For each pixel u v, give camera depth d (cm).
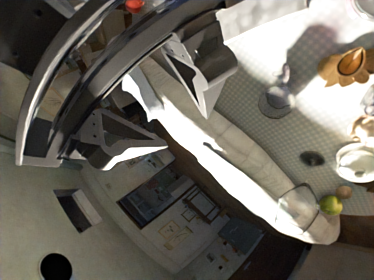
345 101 13.5
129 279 119.4
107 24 89.0
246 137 37.3
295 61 17.2
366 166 10.7
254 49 21.9
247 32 19.0
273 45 18.3
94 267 98.2
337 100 14.8
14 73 77.1
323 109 18.1
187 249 262.0
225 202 275.1
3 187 68.4
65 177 213.7
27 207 85.4
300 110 22.7
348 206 19.2
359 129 12.0
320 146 22.3
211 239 285.9
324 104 17.4
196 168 270.5
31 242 59.3
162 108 48.0
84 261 95.5
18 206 74.3
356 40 6.7
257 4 13.2
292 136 28.1
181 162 334.7
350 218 46.1
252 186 34.2
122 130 9.7
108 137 367.2
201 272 190.6
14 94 93.2
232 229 246.2
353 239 43.4
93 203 244.1
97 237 160.4
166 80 43.8
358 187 15.7
